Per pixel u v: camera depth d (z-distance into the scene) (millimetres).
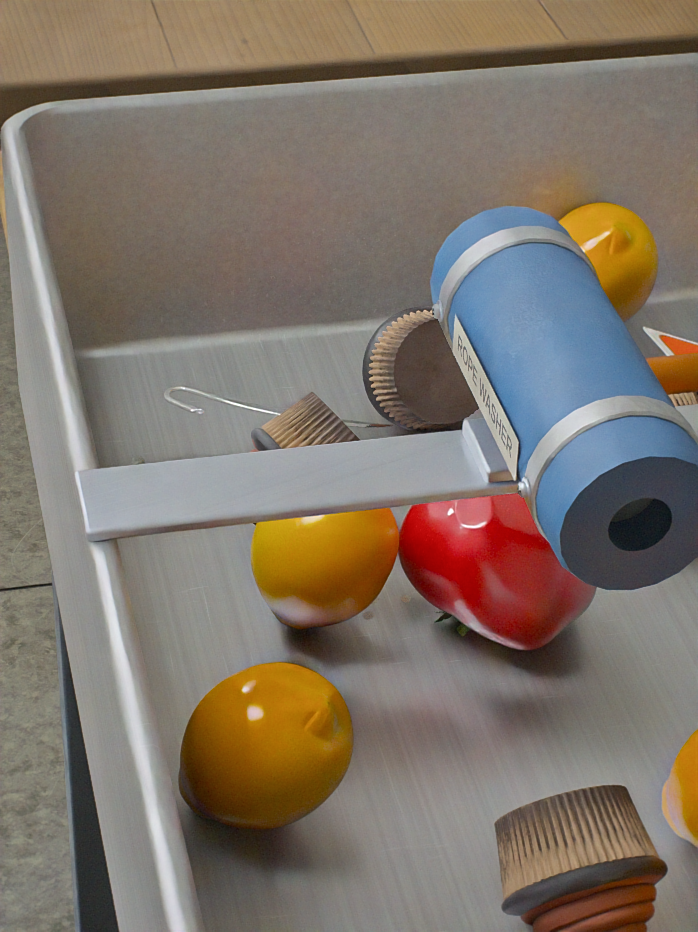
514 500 968
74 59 1150
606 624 1017
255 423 1143
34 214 1016
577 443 774
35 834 1908
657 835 908
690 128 1194
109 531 816
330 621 972
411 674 985
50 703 2045
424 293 1218
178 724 955
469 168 1178
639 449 761
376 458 856
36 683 2067
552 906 823
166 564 1045
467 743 950
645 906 828
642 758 945
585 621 1019
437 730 956
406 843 900
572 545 776
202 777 866
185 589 1030
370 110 1144
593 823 825
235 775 855
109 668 772
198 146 1134
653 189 1211
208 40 1173
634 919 825
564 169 1191
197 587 1032
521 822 834
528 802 922
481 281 867
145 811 708
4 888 1856
